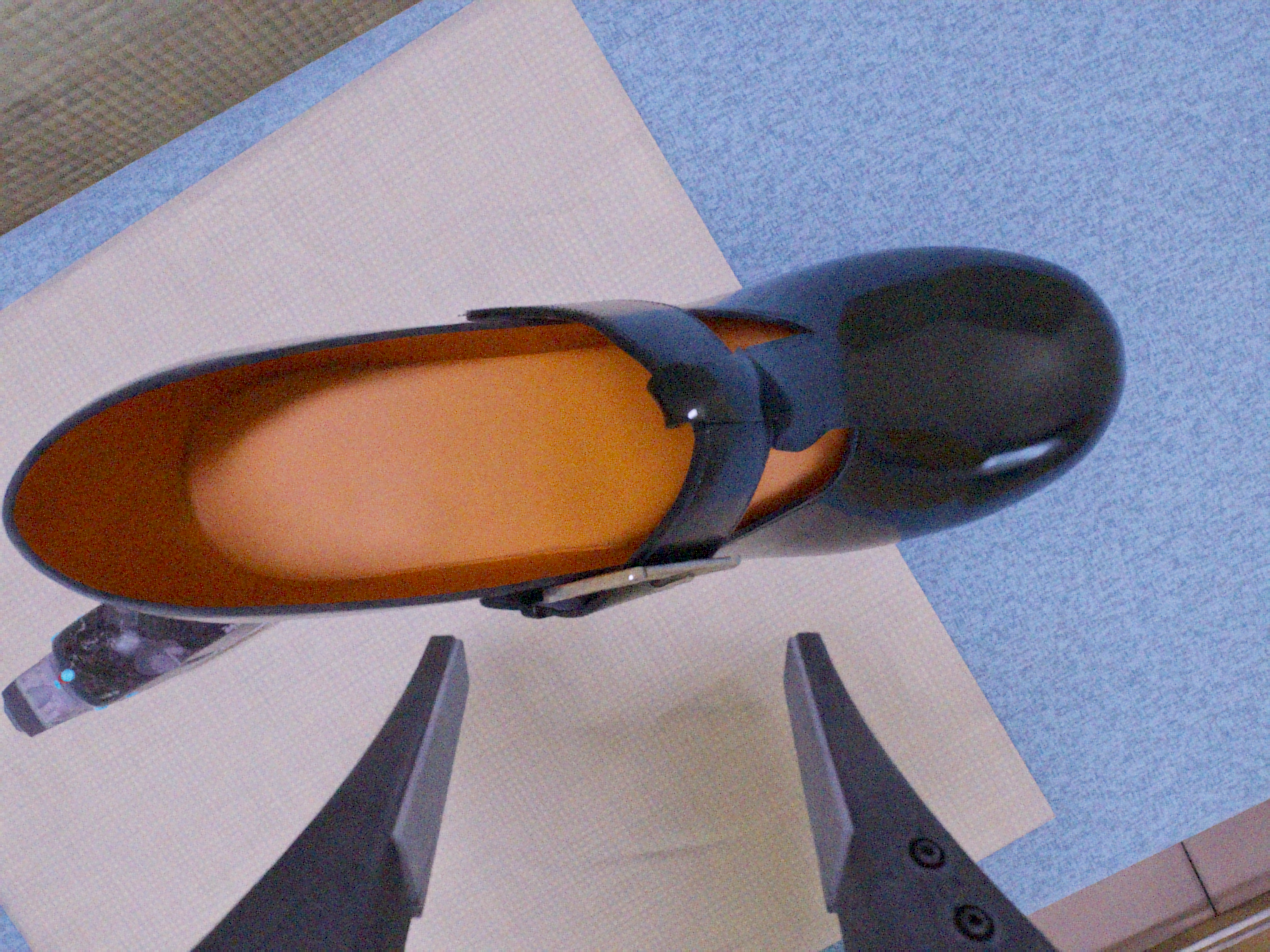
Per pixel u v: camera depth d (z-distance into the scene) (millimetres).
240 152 234
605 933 252
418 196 234
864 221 234
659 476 223
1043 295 203
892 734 246
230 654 246
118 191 236
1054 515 241
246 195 234
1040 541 241
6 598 245
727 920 251
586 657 245
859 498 195
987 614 243
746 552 198
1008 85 231
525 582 159
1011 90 231
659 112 232
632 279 235
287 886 78
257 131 234
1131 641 243
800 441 163
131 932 253
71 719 248
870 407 182
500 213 234
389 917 83
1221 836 1136
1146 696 245
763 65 231
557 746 247
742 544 186
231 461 187
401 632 245
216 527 187
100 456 161
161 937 253
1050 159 232
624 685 245
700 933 251
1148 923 1147
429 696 103
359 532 191
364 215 235
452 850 250
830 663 109
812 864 249
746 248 235
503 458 200
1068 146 232
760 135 232
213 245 236
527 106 232
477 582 186
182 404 177
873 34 230
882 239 235
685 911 251
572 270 235
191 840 251
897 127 232
